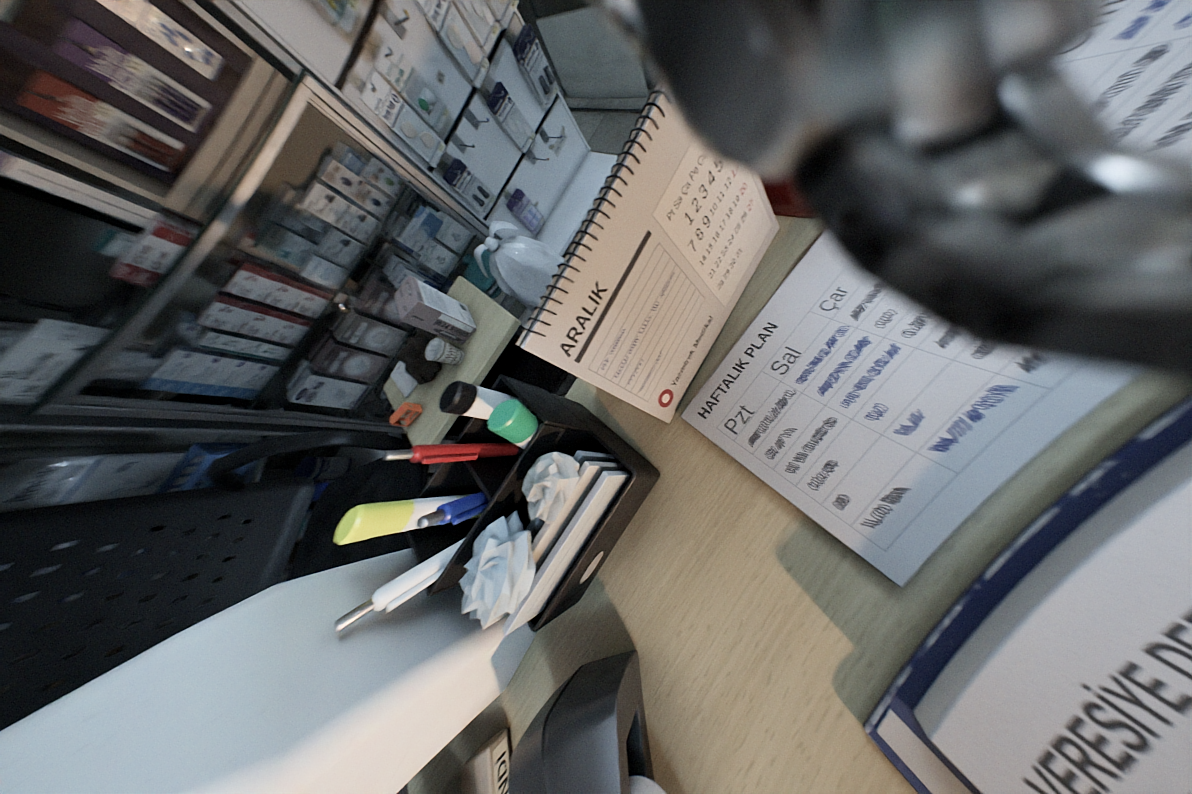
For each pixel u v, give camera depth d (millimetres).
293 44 888
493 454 216
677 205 181
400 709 154
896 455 171
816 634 172
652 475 219
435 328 843
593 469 178
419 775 262
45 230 1284
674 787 185
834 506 176
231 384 1084
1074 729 130
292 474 1566
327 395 1250
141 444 1306
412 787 262
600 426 250
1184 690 125
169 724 129
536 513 161
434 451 181
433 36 1023
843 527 172
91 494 1116
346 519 174
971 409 165
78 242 1318
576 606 238
